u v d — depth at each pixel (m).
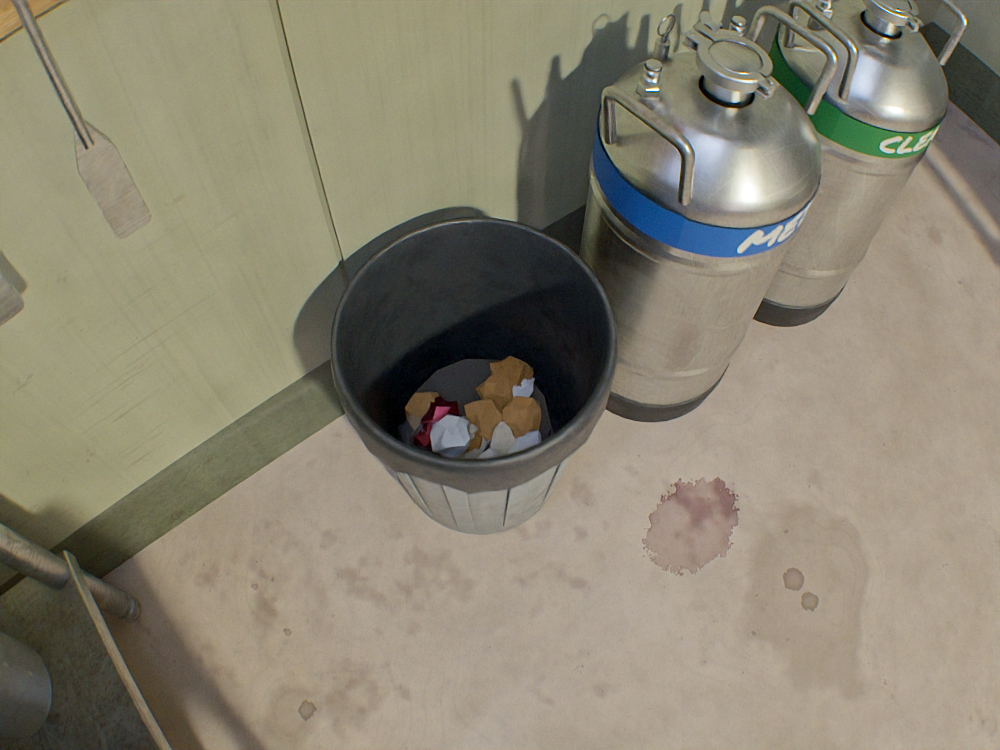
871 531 1.060
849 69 0.733
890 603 1.008
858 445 1.124
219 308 0.772
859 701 0.943
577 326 0.883
